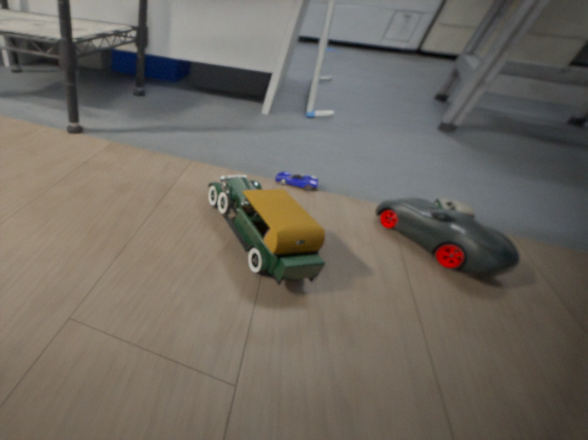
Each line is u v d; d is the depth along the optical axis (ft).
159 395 0.920
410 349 1.095
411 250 1.518
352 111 3.184
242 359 1.025
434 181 2.098
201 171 1.999
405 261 1.453
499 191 2.046
